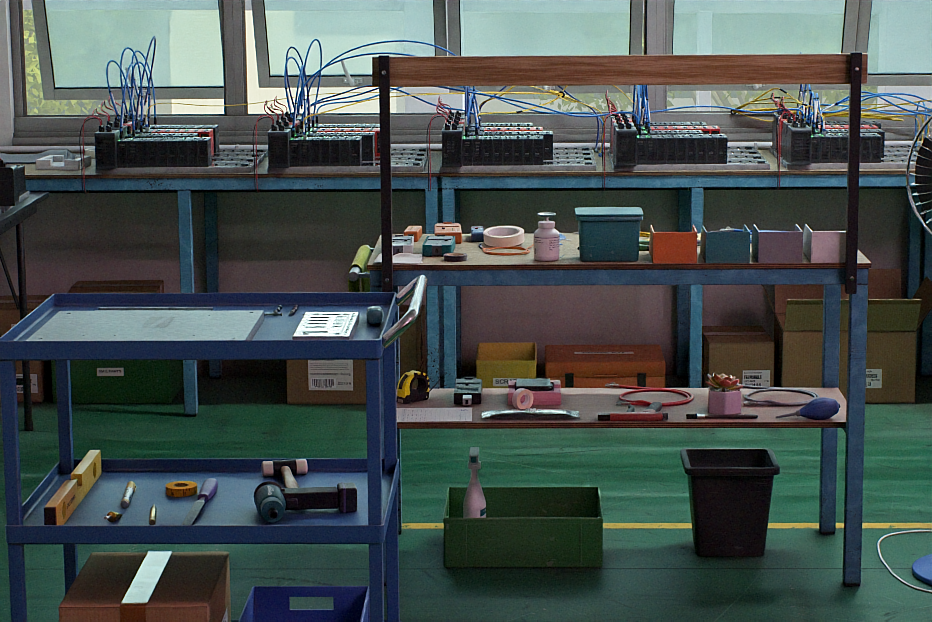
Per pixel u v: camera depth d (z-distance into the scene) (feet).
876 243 25.355
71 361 24.370
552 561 18.270
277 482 14.615
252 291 25.646
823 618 16.930
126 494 14.145
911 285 25.239
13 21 25.318
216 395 24.810
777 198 25.291
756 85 26.289
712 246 17.259
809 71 16.965
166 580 14.120
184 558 14.595
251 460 14.917
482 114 23.803
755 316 25.544
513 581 17.919
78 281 25.030
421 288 13.975
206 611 13.595
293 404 24.331
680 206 25.146
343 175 23.266
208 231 25.340
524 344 25.126
